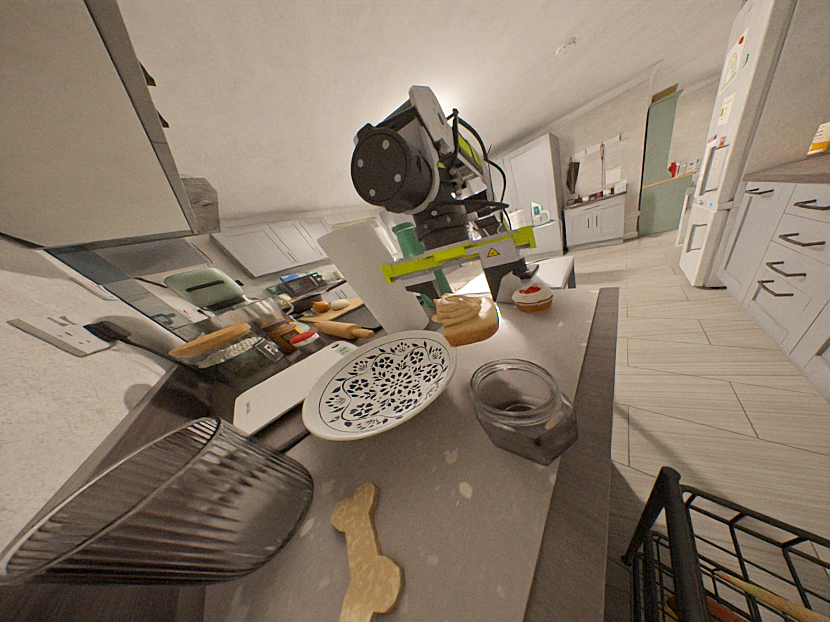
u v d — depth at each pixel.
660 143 2.424
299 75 1.024
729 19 1.715
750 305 0.964
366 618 0.099
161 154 0.335
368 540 0.126
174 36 0.740
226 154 1.398
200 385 0.437
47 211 0.377
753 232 0.993
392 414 0.203
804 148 0.907
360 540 0.127
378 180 0.158
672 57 2.037
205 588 0.135
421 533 0.126
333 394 0.254
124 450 0.194
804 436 0.618
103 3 0.169
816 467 0.558
